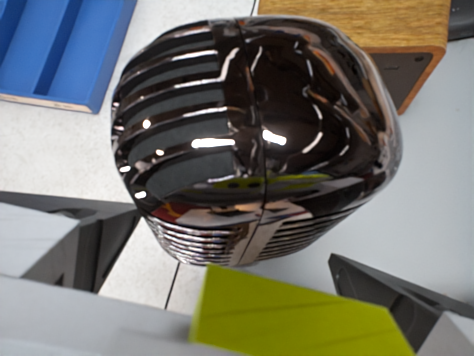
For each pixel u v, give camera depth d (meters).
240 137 0.065
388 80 0.290
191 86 0.069
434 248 0.303
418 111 0.343
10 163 0.410
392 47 0.252
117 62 0.429
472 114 0.333
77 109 0.406
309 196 0.072
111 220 0.092
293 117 0.067
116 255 0.111
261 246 0.107
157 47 0.077
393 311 0.092
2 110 0.435
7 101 0.438
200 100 0.070
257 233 0.089
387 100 0.080
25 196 0.089
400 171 0.328
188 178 0.069
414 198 0.319
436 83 0.348
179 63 0.073
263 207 0.073
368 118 0.073
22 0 0.471
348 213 0.097
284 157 0.066
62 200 0.097
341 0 0.270
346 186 0.072
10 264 0.053
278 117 0.066
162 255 0.345
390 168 0.077
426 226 0.310
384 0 0.264
